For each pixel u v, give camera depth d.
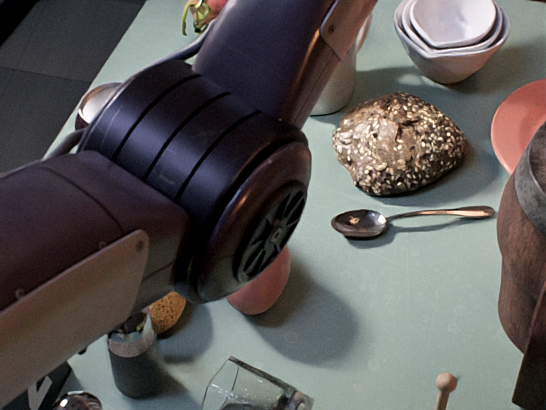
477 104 0.908
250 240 0.417
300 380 0.701
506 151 0.841
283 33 0.425
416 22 0.897
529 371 0.641
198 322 0.739
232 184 0.402
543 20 0.997
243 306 0.712
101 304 0.364
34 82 2.127
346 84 0.887
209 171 0.404
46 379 0.684
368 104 0.866
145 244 0.372
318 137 0.881
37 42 2.227
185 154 0.409
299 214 0.458
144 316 0.642
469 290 0.755
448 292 0.754
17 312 0.317
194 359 0.716
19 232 0.329
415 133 0.825
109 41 2.224
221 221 0.404
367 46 0.973
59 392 0.697
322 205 0.822
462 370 0.704
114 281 0.363
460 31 0.928
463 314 0.739
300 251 0.787
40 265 0.328
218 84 0.442
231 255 0.418
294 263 0.778
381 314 0.741
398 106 0.840
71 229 0.344
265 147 0.412
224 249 0.412
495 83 0.929
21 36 2.245
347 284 0.762
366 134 0.837
